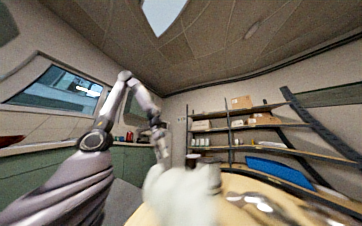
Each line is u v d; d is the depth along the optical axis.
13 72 1.006
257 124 1.180
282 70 1.553
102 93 1.460
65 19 1.244
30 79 1.039
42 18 1.166
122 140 1.307
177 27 1.096
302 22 1.237
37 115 0.969
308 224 0.304
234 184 0.379
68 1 1.116
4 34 0.947
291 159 1.242
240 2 0.990
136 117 1.990
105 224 0.335
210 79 2.274
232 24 1.093
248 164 1.170
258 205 0.246
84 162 0.254
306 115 1.027
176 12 0.979
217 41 1.238
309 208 0.361
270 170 1.057
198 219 0.062
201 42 1.267
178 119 2.578
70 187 0.232
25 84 1.020
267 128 1.384
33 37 1.083
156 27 1.089
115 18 1.097
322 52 1.433
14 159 0.639
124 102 1.848
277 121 1.126
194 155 0.517
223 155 1.703
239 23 1.097
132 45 1.333
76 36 1.294
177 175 0.128
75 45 1.257
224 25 1.091
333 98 1.283
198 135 2.153
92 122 1.227
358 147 1.159
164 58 1.664
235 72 1.842
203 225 0.060
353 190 1.123
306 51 1.528
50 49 1.117
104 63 1.468
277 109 1.413
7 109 0.907
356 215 0.877
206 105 2.244
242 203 0.267
